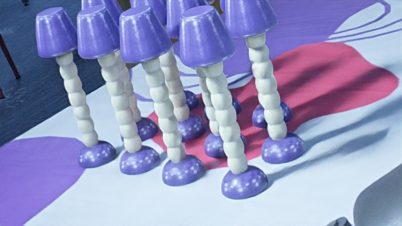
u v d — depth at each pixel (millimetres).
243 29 651
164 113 685
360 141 691
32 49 4255
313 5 1130
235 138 642
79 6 4995
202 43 605
